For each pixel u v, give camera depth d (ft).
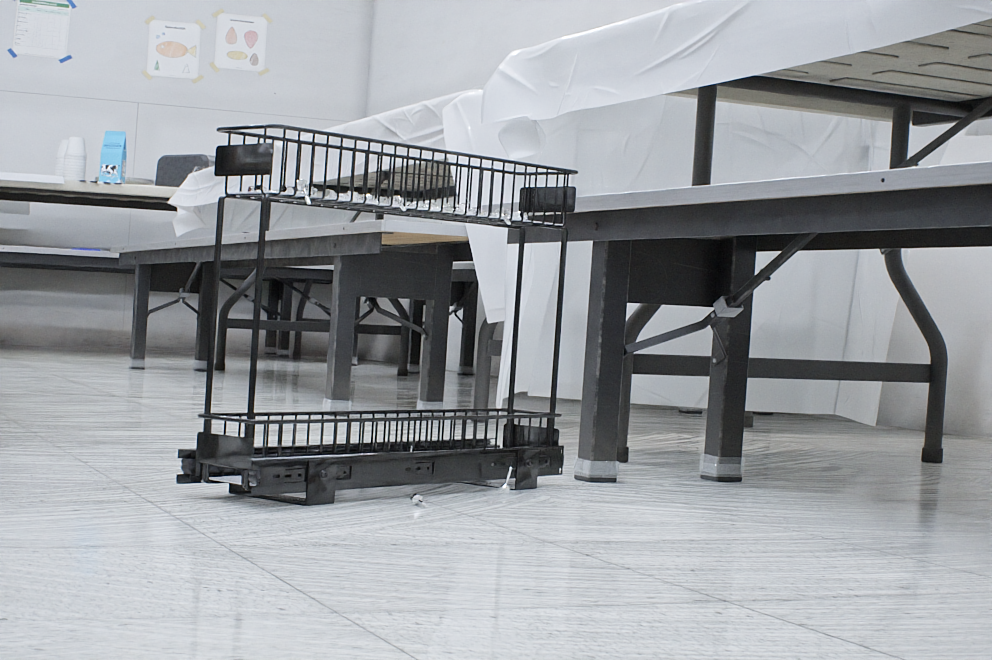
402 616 3.676
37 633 3.277
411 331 18.172
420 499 5.810
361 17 23.378
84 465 6.619
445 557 4.604
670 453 8.682
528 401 13.380
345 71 23.319
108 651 3.147
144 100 22.212
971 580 4.593
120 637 3.285
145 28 22.174
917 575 4.650
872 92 8.553
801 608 4.017
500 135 8.296
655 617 3.810
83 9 21.835
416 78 21.656
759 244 7.258
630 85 7.381
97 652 3.132
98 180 21.014
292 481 5.587
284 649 3.255
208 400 5.679
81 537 4.631
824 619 3.876
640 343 6.961
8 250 18.101
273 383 14.398
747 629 3.706
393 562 4.466
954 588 4.434
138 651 3.162
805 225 5.676
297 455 6.079
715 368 7.274
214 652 3.192
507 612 3.789
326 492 5.701
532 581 4.254
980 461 9.062
